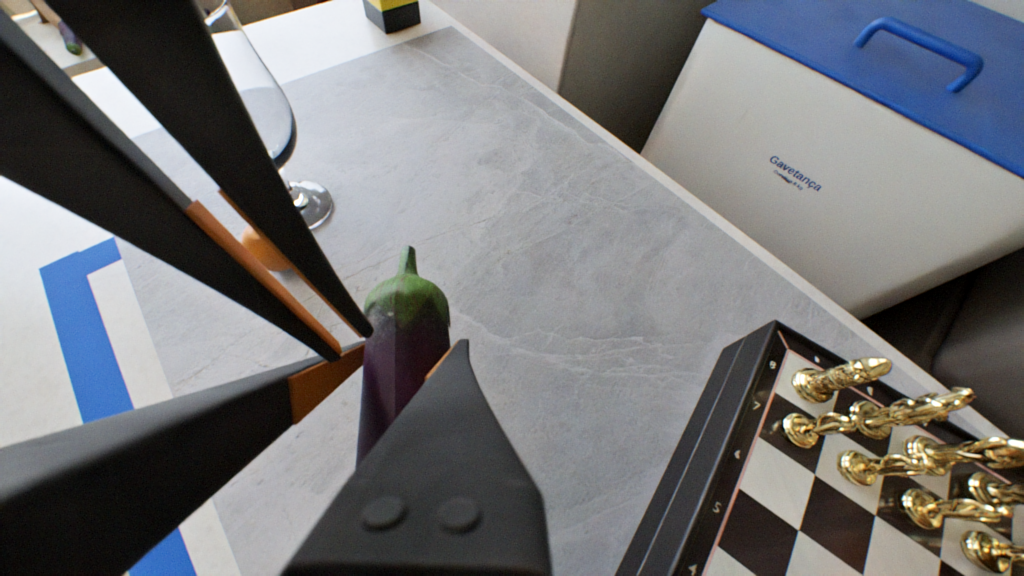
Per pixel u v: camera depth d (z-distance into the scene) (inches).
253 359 12.22
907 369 13.12
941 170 15.97
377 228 15.09
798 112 18.82
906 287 19.58
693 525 8.10
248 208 3.24
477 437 2.19
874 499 8.64
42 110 2.37
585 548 10.06
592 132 18.66
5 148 2.35
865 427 9.14
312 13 23.36
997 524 8.46
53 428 10.94
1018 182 14.44
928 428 9.52
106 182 2.68
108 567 2.06
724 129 22.08
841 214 19.88
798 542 8.15
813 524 8.33
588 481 10.88
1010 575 7.96
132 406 11.36
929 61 17.95
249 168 3.12
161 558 9.55
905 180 17.09
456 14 30.17
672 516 8.99
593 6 22.86
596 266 14.65
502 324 13.24
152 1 2.42
